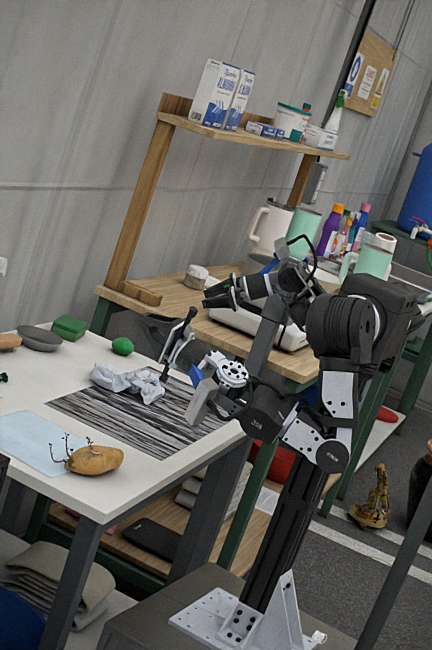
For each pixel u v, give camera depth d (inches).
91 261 110.87
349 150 193.20
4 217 90.40
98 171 104.09
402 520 171.31
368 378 72.69
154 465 75.03
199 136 124.03
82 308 113.46
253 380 70.04
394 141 226.73
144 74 104.34
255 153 144.95
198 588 86.76
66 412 78.99
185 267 138.18
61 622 67.61
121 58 98.66
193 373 70.49
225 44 119.79
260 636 79.64
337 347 68.69
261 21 127.49
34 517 113.29
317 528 156.47
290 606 80.67
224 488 96.81
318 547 149.86
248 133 117.92
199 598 85.13
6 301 96.97
